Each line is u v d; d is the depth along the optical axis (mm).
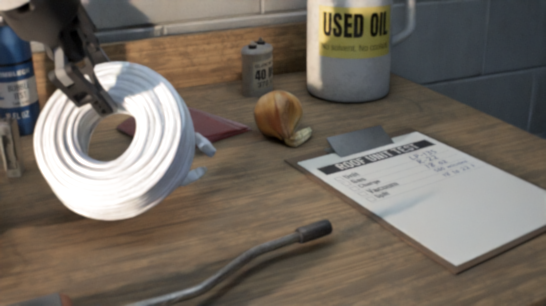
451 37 1411
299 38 1201
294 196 713
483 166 769
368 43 991
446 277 549
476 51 1459
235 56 1158
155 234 635
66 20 543
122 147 864
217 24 1164
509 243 594
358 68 1004
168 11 1116
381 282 546
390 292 531
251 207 689
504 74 1529
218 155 831
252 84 1062
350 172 762
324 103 1035
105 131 927
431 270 561
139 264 581
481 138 872
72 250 604
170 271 570
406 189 713
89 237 629
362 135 847
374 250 598
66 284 548
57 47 557
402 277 552
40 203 702
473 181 728
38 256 593
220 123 930
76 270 570
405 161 790
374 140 845
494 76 1515
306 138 870
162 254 598
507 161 793
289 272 566
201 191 729
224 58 1150
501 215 646
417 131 895
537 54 1555
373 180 738
